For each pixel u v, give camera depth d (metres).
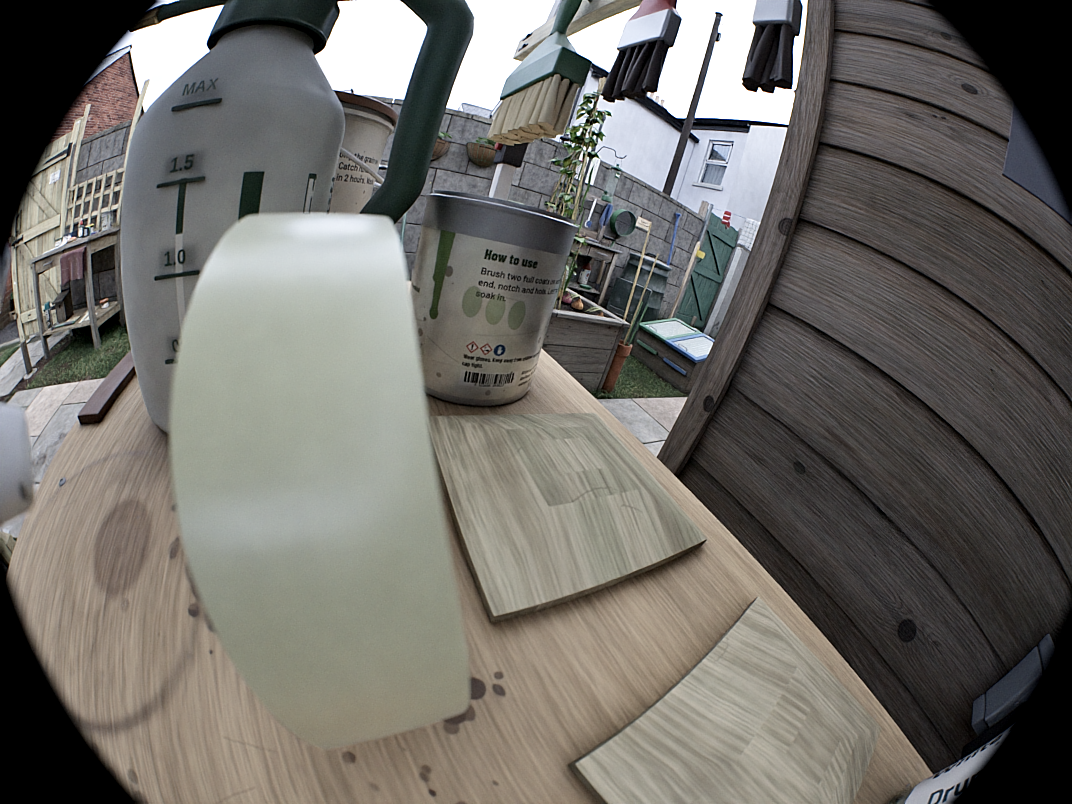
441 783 0.053
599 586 0.126
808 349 0.311
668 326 2.878
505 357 0.211
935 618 0.141
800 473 0.325
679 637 0.115
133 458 0.085
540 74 0.221
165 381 0.088
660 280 2.887
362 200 0.258
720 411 0.423
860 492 0.261
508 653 0.098
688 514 0.187
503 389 0.225
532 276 0.188
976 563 0.113
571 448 0.170
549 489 0.144
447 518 0.142
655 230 3.167
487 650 0.097
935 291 0.167
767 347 0.357
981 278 0.109
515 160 0.442
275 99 0.062
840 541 0.273
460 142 1.928
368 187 0.258
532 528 0.129
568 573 0.123
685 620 0.123
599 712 0.084
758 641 0.103
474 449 0.165
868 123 0.163
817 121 0.214
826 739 0.050
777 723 0.062
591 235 2.865
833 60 0.150
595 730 0.078
